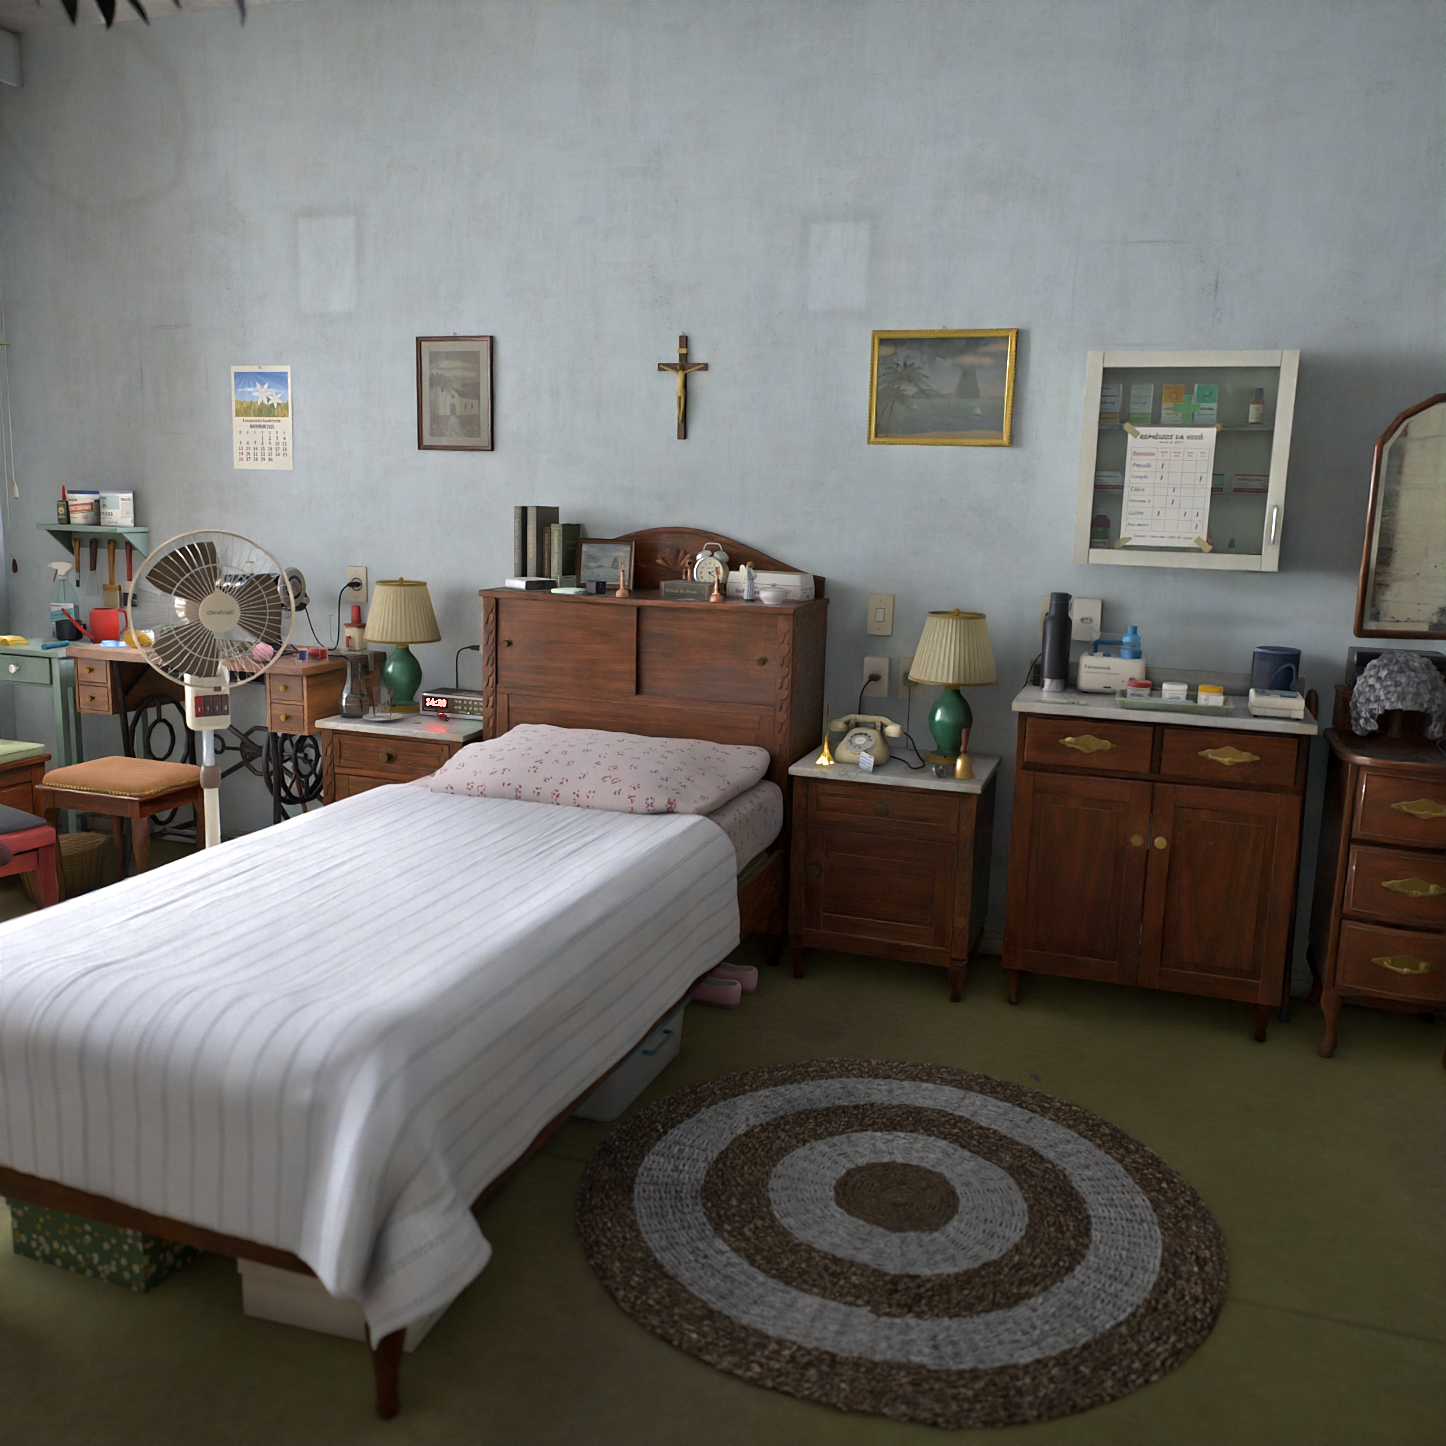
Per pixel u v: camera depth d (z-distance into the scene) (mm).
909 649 3731
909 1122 2740
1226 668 3457
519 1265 2215
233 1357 1964
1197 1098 2906
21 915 3886
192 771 3920
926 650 3474
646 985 2526
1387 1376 1994
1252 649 3429
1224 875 3150
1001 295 3497
